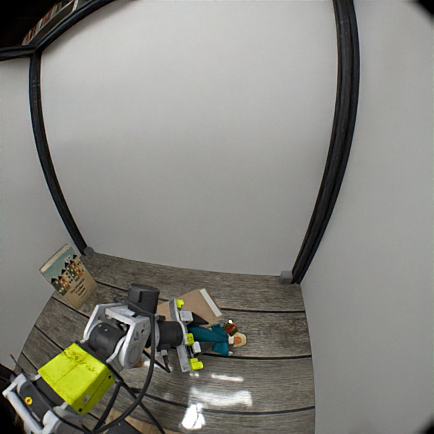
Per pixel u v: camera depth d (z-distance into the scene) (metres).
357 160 0.290
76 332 0.380
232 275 0.644
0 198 0.241
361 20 0.104
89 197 0.523
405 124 0.137
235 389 0.313
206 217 0.516
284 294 0.565
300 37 0.211
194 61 0.276
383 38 0.089
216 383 0.328
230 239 0.554
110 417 0.181
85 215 0.579
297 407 0.247
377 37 0.101
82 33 0.179
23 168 0.328
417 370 0.060
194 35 0.235
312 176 0.404
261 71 0.279
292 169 0.402
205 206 0.494
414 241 0.142
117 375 0.132
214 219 0.516
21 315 0.279
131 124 0.371
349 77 0.218
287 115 0.329
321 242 0.466
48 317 0.383
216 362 0.380
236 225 0.520
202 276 0.639
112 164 0.442
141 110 0.349
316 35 0.197
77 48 0.210
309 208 0.457
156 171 0.445
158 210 0.521
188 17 0.203
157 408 0.248
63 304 0.453
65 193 0.526
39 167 0.406
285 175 0.414
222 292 0.581
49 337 0.320
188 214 0.517
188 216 0.521
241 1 0.168
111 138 0.394
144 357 0.371
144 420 0.208
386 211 0.209
